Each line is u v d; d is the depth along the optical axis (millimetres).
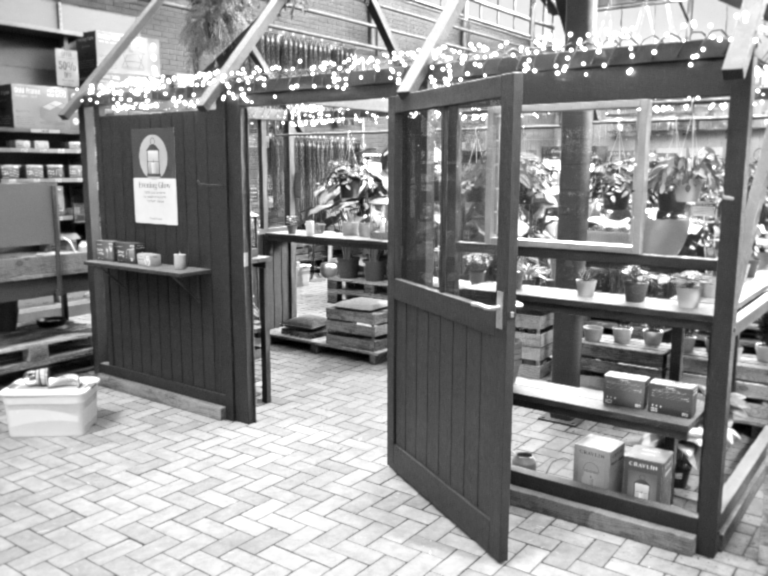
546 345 5239
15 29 7319
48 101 7454
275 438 4338
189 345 4799
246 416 4564
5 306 5727
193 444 4243
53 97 7491
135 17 8604
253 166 10353
